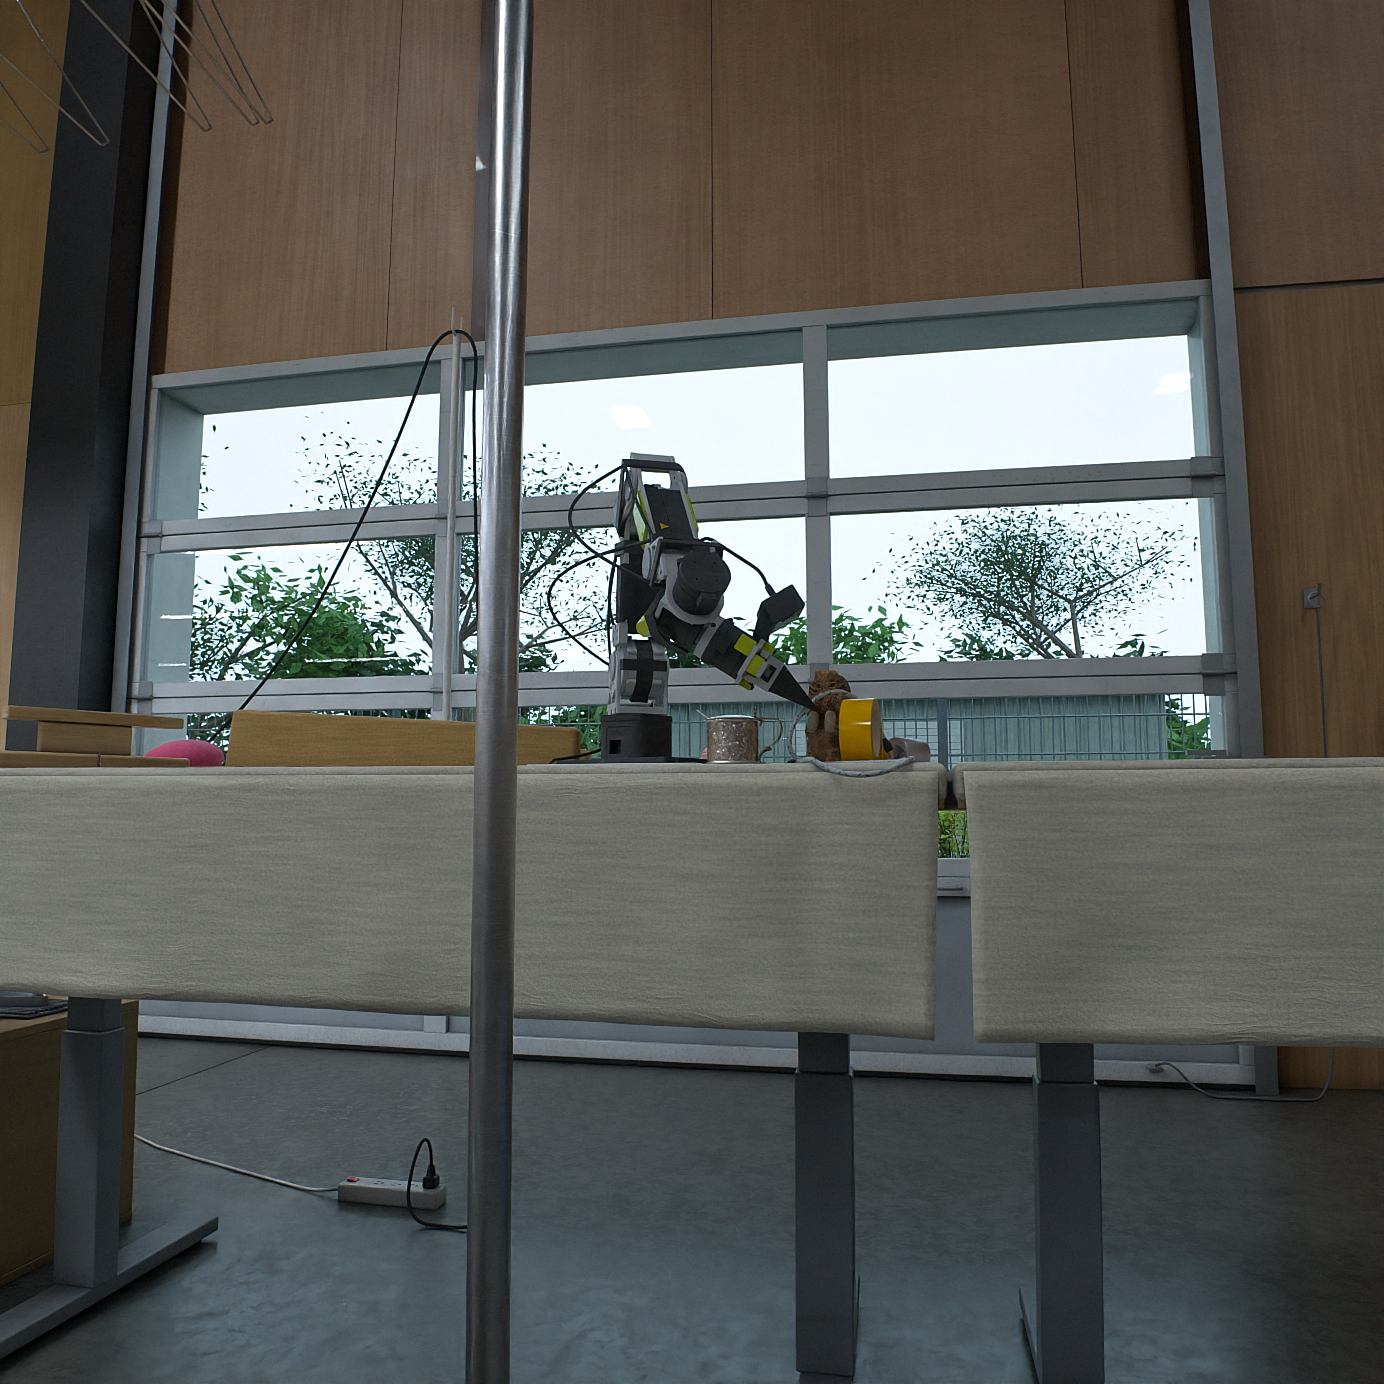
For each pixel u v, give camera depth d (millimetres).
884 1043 3244
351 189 3991
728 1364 1525
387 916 1219
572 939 1178
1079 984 1072
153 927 1283
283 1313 1670
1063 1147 1391
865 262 3557
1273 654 3175
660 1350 1566
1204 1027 1037
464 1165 2407
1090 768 1094
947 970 3230
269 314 4004
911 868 1112
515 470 811
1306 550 3186
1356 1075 3010
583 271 3760
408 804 1231
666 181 3734
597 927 1173
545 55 3886
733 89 3720
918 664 3323
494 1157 754
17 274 4274
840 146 3618
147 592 3930
